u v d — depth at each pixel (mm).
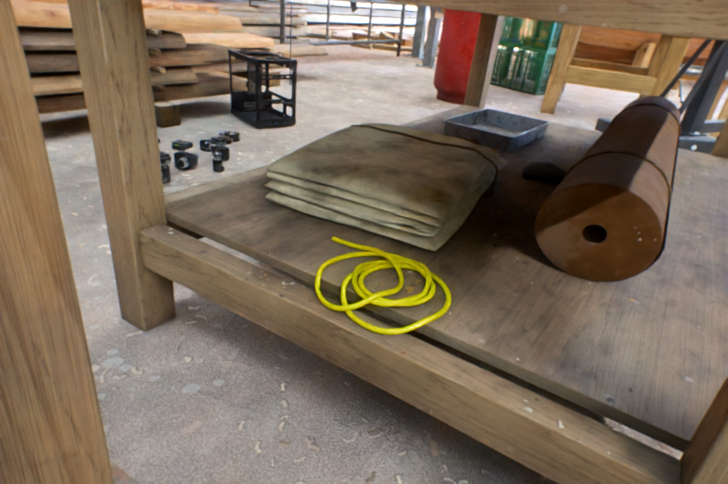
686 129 2430
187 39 2671
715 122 2741
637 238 765
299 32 4448
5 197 299
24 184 305
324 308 708
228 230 854
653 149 1013
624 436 555
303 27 5620
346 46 5638
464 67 3173
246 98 2452
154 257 860
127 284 917
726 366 659
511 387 604
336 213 918
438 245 859
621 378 614
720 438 449
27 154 301
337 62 4449
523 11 422
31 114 296
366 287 736
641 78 3044
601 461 534
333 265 784
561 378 602
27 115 294
